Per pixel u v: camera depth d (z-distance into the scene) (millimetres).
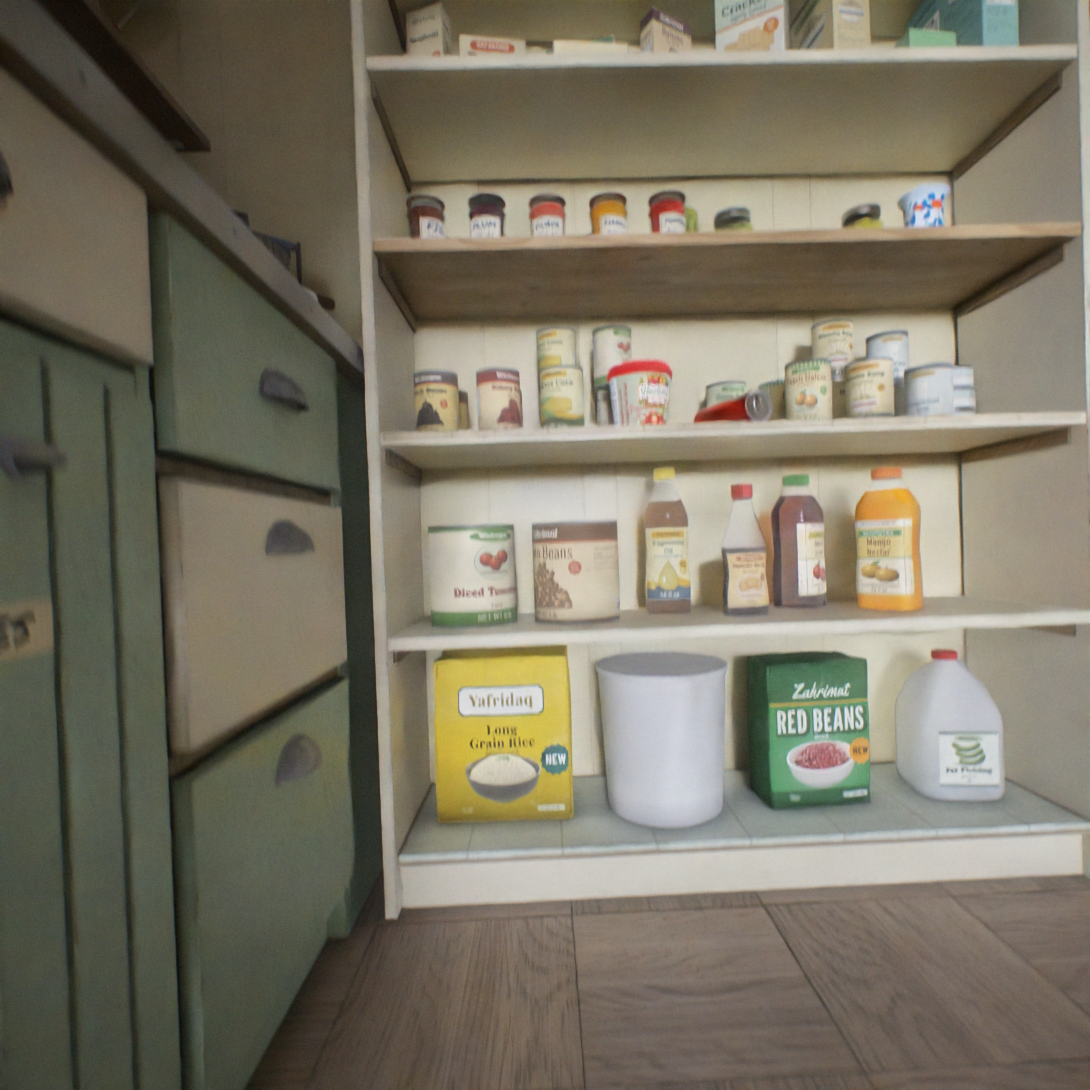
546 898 995
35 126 369
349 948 893
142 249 466
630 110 1057
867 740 1084
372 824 1065
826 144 1169
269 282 649
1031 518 1098
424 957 868
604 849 968
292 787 701
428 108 1035
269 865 638
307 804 742
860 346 1285
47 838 362
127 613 438
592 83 992
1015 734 1154
